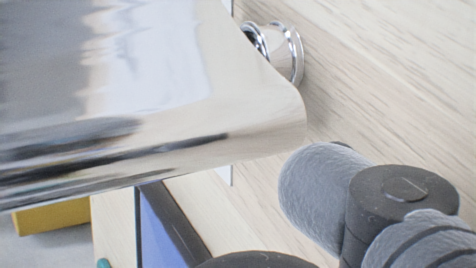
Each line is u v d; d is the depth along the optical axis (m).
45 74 0.208
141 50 0.225
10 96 0.197
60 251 0.749
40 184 0.181
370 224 0.142
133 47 0.225
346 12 0.216
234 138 0.203
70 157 0.183
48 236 0.769
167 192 0.408
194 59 0.225
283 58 0.242
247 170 0.305
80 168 0.185
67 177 0.184
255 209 0.305
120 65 0.217
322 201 0.156
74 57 0.217
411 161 0.200
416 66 0.190
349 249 0.150
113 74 0.212
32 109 0.193
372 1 0.203
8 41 0.218
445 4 0.175
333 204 0.154
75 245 0.760
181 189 0.391
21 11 0.228
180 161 0.198
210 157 0.203
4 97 0.197
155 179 0.200
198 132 0.198
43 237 0.767
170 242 0.380
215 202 0.347
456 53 0.175
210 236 0.362
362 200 0.145
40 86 0.203
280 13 0.254
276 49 0.241
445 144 0.185
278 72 0.223
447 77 0.180
